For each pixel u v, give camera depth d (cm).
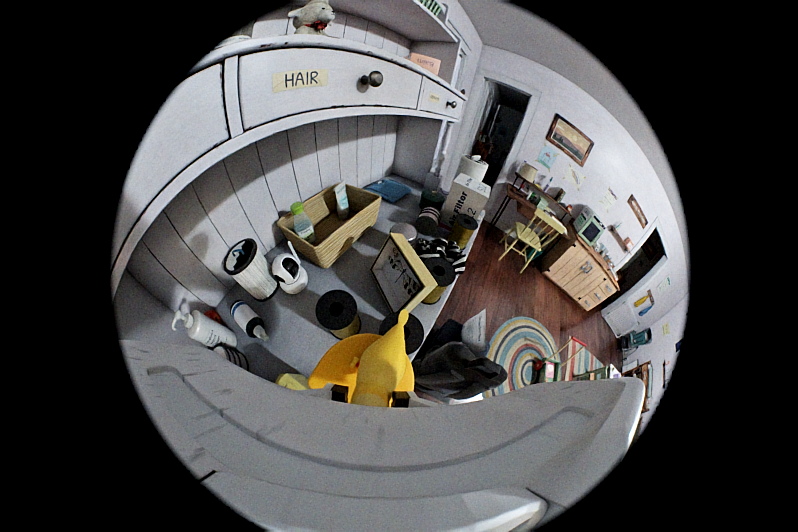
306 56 5.0
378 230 56.2
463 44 38.1
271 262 43.3
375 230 56.0
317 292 40.5
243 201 28.6
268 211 38.0
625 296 105.1
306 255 44.8
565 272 155.2
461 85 86.5
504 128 379.6
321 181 50.1
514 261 192.3
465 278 164.4
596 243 115.7
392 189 68.9
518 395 5.2
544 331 136.9
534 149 122.5
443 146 58.9
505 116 341.9
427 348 84.0
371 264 47.8
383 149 66.5
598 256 115.3
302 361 30.2
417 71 16.8
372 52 8.8
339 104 14.1
